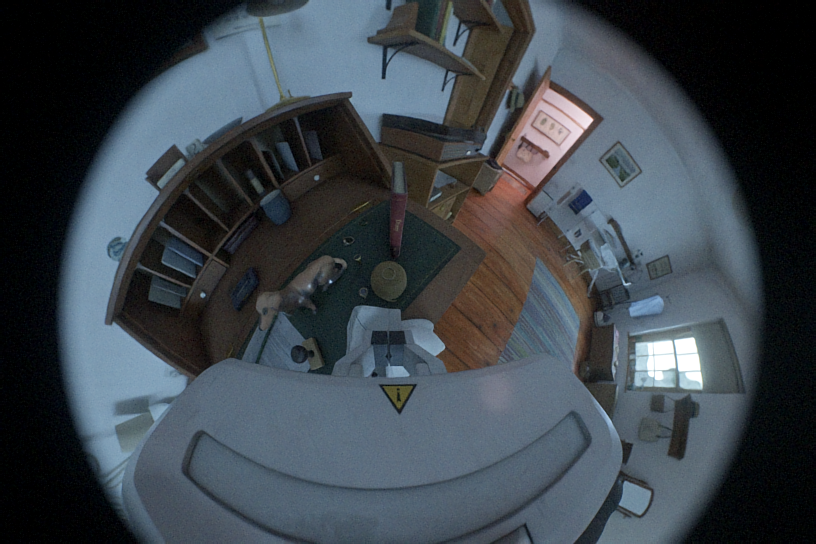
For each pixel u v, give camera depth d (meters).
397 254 0.273
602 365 0.948
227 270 0.217
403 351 0.086
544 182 1.223
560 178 0.961
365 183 0.332
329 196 0.306
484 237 1.323
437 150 0.330
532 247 1.466
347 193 0.314
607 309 1.276
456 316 1.091
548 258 1.502
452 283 0.290
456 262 0.302
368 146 0.221
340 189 0.317
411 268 0.284
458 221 1.319
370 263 0.275
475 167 0.652
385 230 0.296
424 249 0.297
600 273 1.360
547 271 1.417
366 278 0.268
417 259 0.290
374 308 0.242
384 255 0.282
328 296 0.252
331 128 0.180
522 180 2.064
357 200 0.311
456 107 0.531
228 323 0.196
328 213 0.292
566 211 1.294
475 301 1.141
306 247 0.265
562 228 1.583
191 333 0.126
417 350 0.078
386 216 0.306
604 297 1.489
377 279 0.214
